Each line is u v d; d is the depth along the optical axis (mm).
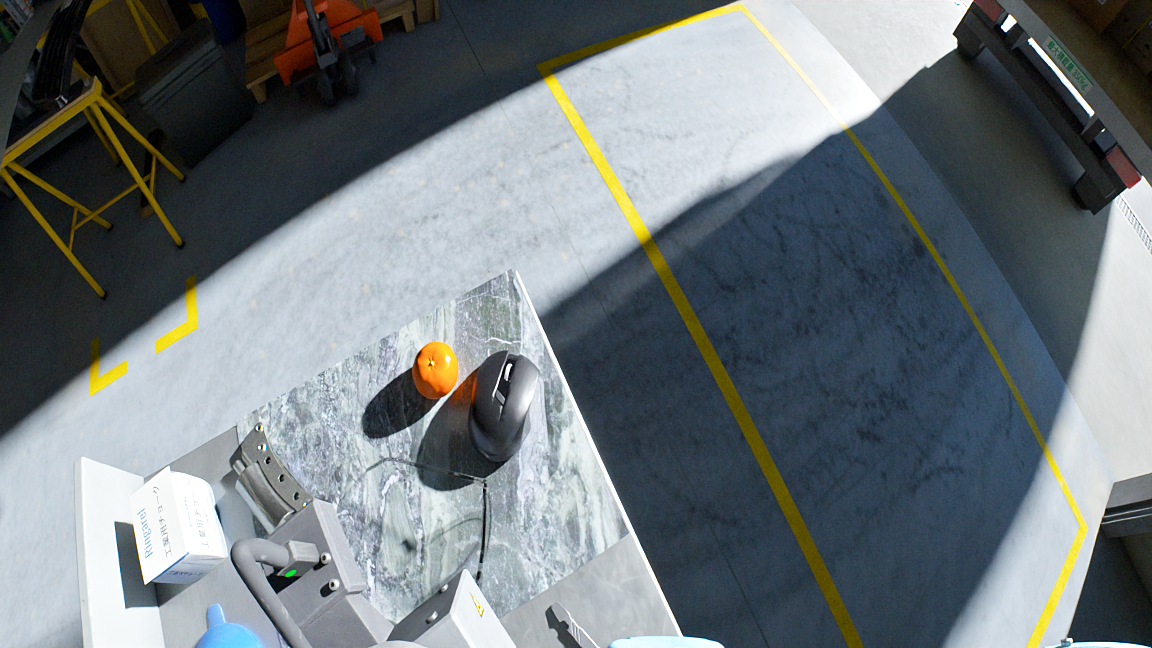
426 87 1876
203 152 1668
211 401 1266
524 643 392
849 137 1929
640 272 1554
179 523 337
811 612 1119
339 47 1673
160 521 334
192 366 1307
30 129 928
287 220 1569
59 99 930
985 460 1307
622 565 428
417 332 516
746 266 1590
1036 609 1067
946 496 1255
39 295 1349
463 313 530
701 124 1867
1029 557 1147
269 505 401
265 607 119
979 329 1540
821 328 1504
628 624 404
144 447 1171
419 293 1477
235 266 1476
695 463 1300
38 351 1248
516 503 447
